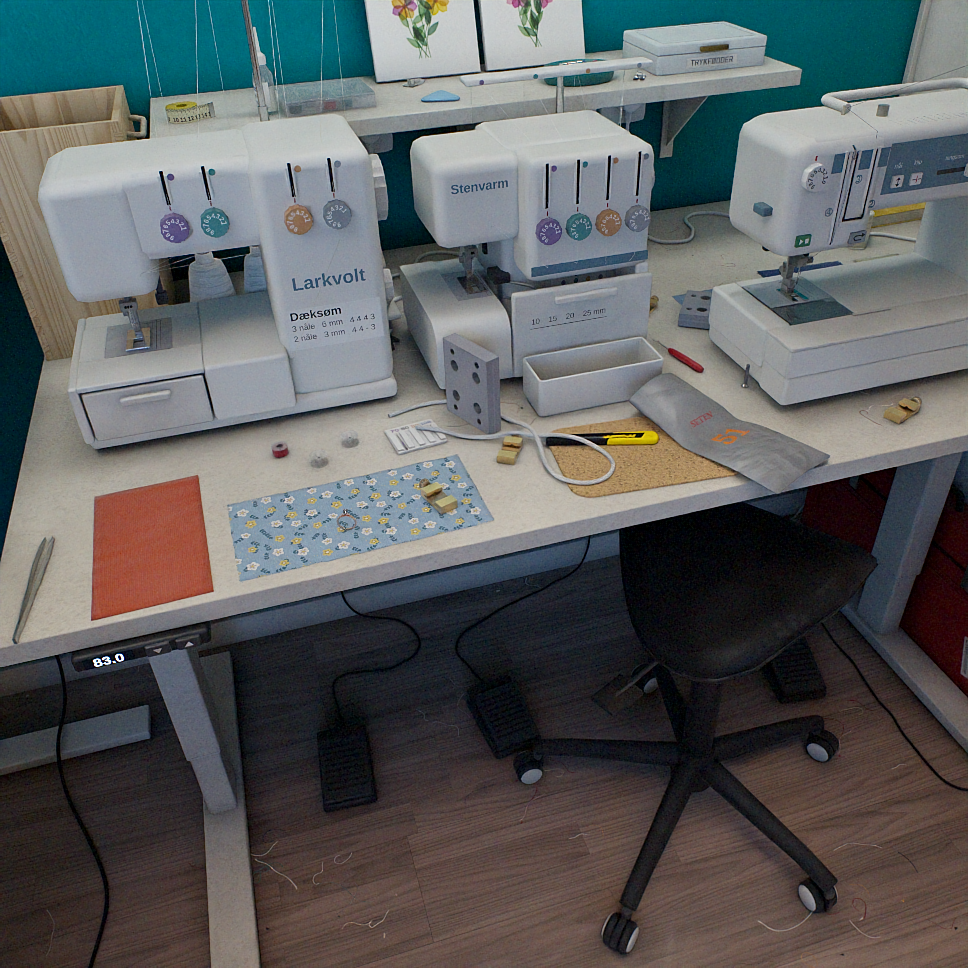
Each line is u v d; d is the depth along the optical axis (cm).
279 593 84.5
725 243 147.4
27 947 140.8
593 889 145.0
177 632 83.1
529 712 168.5
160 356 101.9
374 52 129.4
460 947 138.3
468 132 107.3
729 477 95.2
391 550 87.5
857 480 188.6
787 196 94.9
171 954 139.0
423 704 176.9
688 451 98.9
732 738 151.7
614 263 107.1
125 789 163.6
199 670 140.4
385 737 170.8
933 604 174.0
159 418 101.3
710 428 101.8
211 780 149.6
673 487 94.1
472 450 101.1
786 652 176.7
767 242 99.7
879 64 159.6
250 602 84.1
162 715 177.1
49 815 159.8
